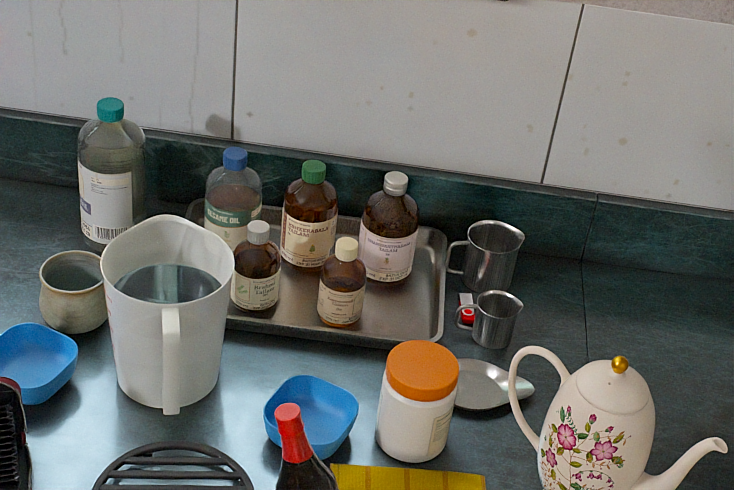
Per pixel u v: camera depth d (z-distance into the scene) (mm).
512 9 1516
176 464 1324
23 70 1643
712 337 1618
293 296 1592
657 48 1529
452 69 1577
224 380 1455
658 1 1493
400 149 1661
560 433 1232
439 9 1526
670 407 1500
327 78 1603
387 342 1514
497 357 1540
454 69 1576
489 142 1639
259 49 1587
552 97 1587
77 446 1347
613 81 1564
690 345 1600
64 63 1630
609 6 1503
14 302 1526
